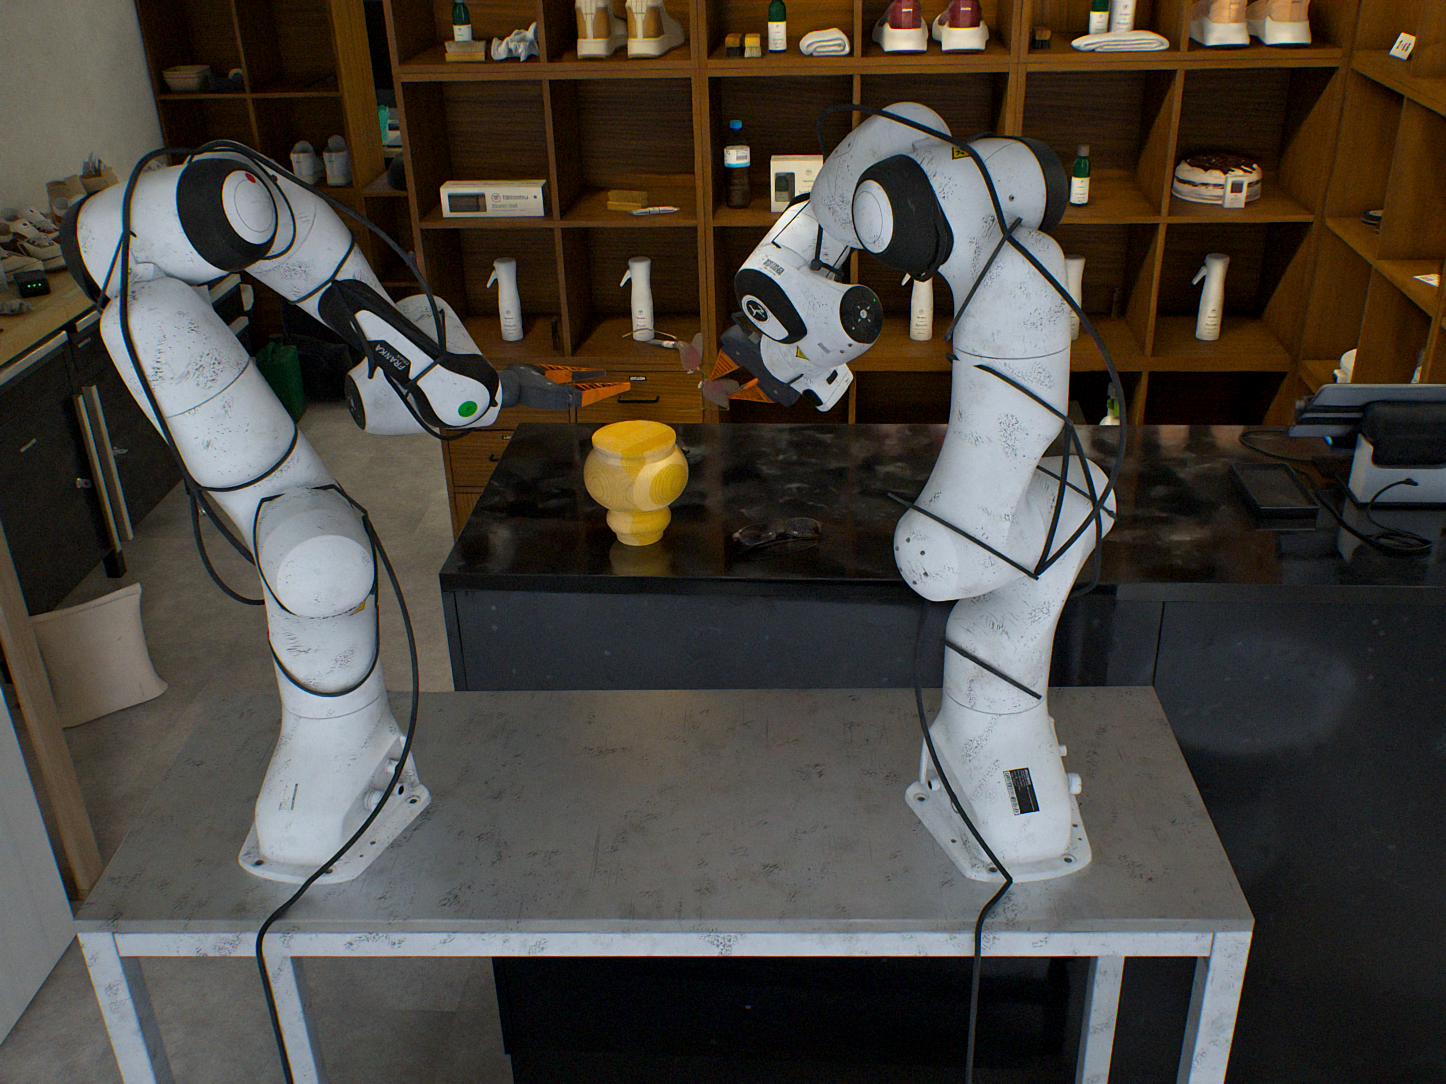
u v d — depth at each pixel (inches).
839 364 68.47
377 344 59.93
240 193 50.27
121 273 49.82
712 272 132.35
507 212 133.18
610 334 142.99
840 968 86.24
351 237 59.17
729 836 59.96
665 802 62.15
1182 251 141.30
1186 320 141.77
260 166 54.49
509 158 142.33
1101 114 135.84
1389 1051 85.83
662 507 76.23
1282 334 134.31
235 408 52.02
